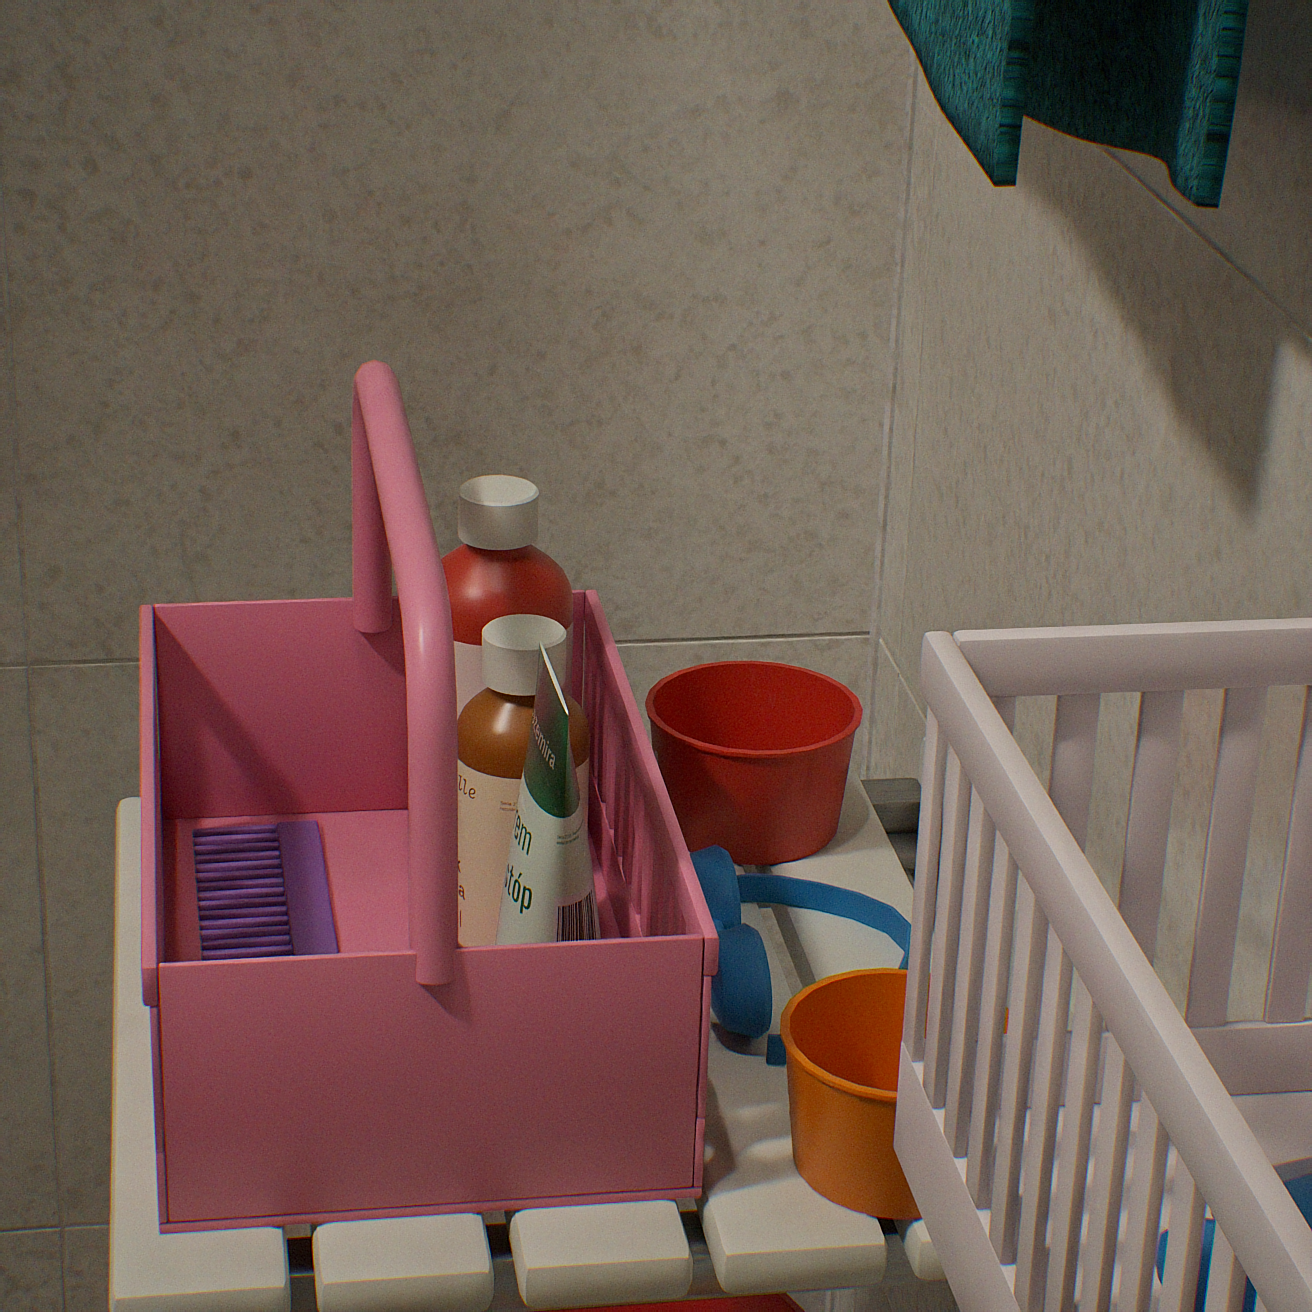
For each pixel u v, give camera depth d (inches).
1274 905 35.25
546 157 50.20
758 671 47.00
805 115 50.62
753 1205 37.06
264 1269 35.55
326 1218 36.40
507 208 50.46
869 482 53.64
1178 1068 20.50
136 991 41.23
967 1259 26.62
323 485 51.99
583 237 50.88
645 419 52.44
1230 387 36.08
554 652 39.79
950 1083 26.99
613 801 43.32
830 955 42.74
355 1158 36.11
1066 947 22.96
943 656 26.59
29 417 50.64
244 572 52.43
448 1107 36.03
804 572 54.17
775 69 50.21
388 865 44.43
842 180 51.20
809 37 50.07
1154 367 38.84
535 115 49.87
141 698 41.18
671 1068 36.31
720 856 42.42
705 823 44.95
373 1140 36.05
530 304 51.23
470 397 51.75
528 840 37.03
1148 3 33.97
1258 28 34.75
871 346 52.55
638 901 41.15
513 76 49.54
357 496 43.43
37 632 52.27
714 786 44.55
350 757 45.57
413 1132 36.09
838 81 50.47
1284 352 34.29
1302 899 28.77
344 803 45.88
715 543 53.65
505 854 40.45
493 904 40.82
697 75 50.03
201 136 49.13
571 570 53.41
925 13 35.48
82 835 54.04
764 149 50.75
